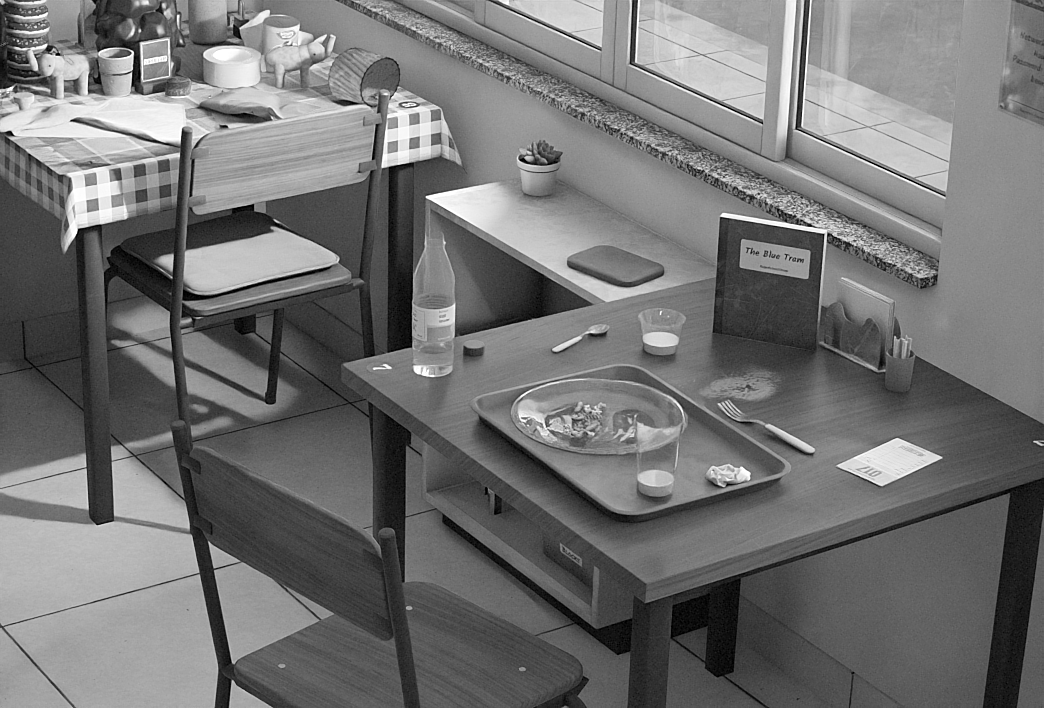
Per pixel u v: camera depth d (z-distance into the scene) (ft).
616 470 11.598
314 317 18.946
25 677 14.475
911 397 12.433
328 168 15.772
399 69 16.423
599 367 12.682
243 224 16.743
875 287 13.338
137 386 18.187
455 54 16.263
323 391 18.183
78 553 15.864
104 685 14.422
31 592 15.390
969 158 12.502
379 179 16.041
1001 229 12.411
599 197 15.398
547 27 15.800
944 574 13.334
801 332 12.909
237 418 17.735
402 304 16.935
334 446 17.362
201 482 11.321
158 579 15.584
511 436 11.764
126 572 15.655
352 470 17.031
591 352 12.851
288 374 18.440
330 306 18.744
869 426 12.116
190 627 15.055
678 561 10.833
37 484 16.724
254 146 15.346
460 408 12.202
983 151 12.404
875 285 13.335
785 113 14.009
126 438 17.398
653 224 14.969
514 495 11.444
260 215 16.921
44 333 18.612
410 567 15.807
